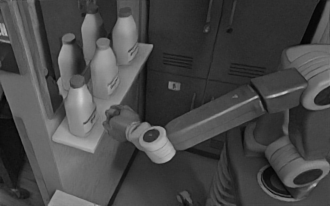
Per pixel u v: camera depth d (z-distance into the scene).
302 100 0.741
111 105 1.108
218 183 1.347
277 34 1.414
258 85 0.754
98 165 1.682
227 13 1.453
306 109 0.787
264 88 0.745
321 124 0.806
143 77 1.929
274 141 0.987
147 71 1.888
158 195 2.115
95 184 1.728
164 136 0.839
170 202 2.070
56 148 1.216
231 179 1.160
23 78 0.979
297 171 0.918
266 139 1.090
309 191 0.982
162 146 0.843
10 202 2.324
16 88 1.033
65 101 1.049
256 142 1.125
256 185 1.067
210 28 1.535
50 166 1.291
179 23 1.594
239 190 1.082
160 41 1.712
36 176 1.416
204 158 2.204
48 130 1.124
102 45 1.085
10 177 2.114
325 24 1.301
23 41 0.869
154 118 2.124
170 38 1.673
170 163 2.237
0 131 2.490
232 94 0.790
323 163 0.902
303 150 0.884
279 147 0.969
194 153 2.238
